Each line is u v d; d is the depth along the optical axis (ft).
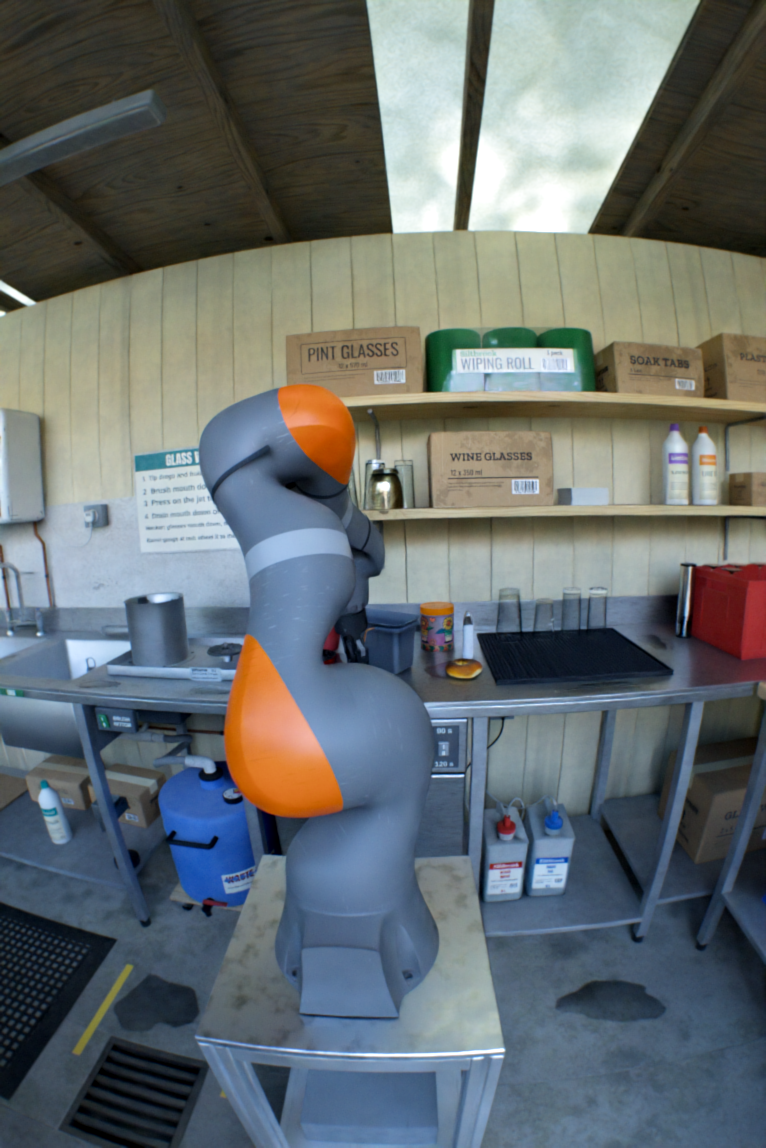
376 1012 1.514
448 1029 1.448
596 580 5.094
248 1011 1.537
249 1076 1.527
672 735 5.295
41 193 3.262
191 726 5.818
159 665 4.234
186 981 3.551
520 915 3.974
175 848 4.281
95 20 1.831
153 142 3.199
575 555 5.074
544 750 5.460
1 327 5.203
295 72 2.658
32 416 5.111
